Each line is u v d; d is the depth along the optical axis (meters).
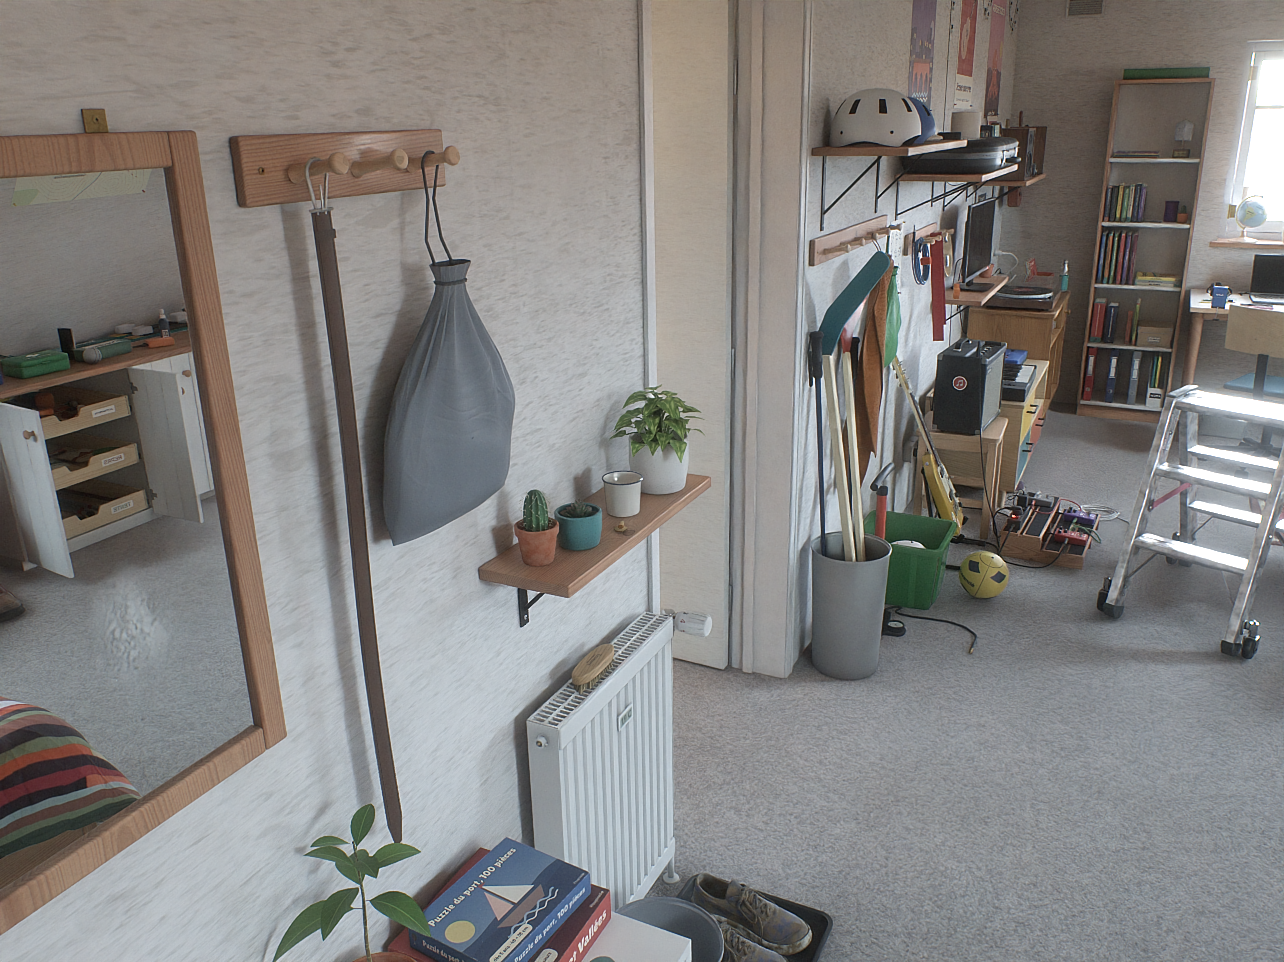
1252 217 5.589
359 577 1.323
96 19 0.960
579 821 1.886
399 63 1.337
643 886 2.202
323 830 1.403
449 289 1.367
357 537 1.308
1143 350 6.031
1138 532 3.588
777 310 2.940
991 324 5.325
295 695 1.320
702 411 3.094
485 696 1.727
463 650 1.650
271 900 1.328
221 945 1.259
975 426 4.182
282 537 1.264
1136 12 5.564
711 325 2.995
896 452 4.379
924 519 3.921
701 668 3.377
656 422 1.902
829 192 3.061
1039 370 5.055
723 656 3.327
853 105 2.839
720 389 3.043
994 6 5.085
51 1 0.919
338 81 1.246
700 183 2.880
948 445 4.288
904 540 3.820
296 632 1.307
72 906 1.062
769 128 2.792
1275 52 5.476
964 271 4.584
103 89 0.976
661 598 3.376
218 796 1.224
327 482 1.322
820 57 2.829
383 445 1.410
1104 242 5.726
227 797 1.238
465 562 1.623
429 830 1.630
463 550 1.614
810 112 2.814
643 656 2.042
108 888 1.100
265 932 1.326
